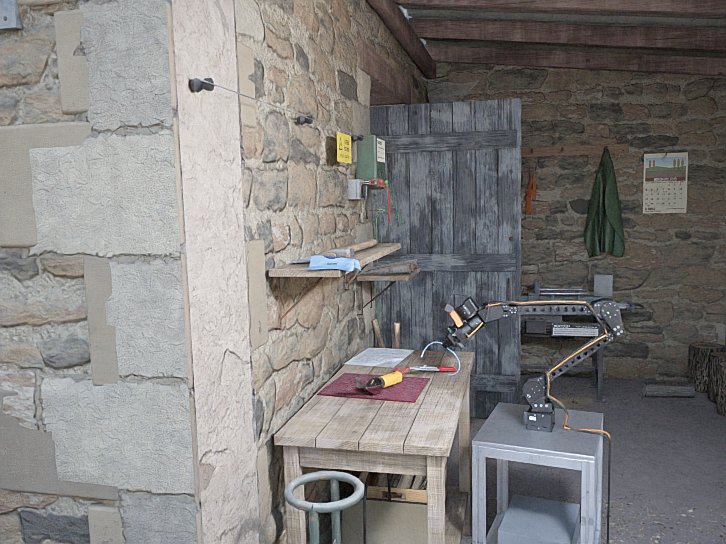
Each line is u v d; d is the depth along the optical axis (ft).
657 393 14.812
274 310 6.258
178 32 4.418
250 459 5.638
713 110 15.186
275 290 6.416
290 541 6.148
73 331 4.808
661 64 14.969
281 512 6.449
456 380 7.599
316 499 7.695
